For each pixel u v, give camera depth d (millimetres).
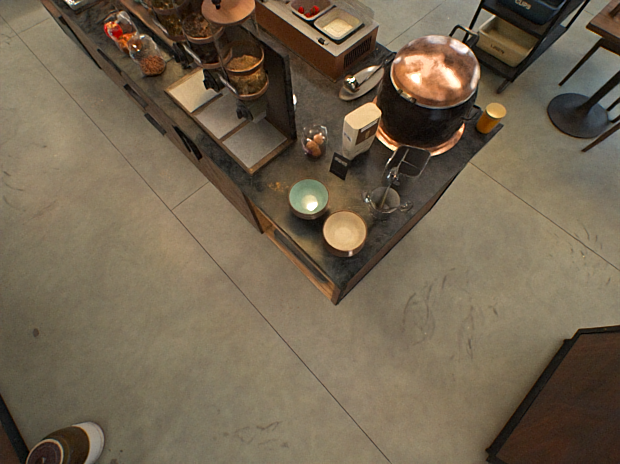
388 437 1692
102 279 2055
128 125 2524
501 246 2077
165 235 2161
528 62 2438
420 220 2159
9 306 2003
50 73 2759
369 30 1393
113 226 2195
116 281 2048
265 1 1465
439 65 1065
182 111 1412
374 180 1257
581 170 2276
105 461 1681
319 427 1717
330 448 1680
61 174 2365
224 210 2222
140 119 2544
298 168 1286
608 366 1395
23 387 1825
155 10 1074
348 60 1423
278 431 1714
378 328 1902
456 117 1135
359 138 1125
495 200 2203
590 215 2144
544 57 2697
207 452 1686
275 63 1013
